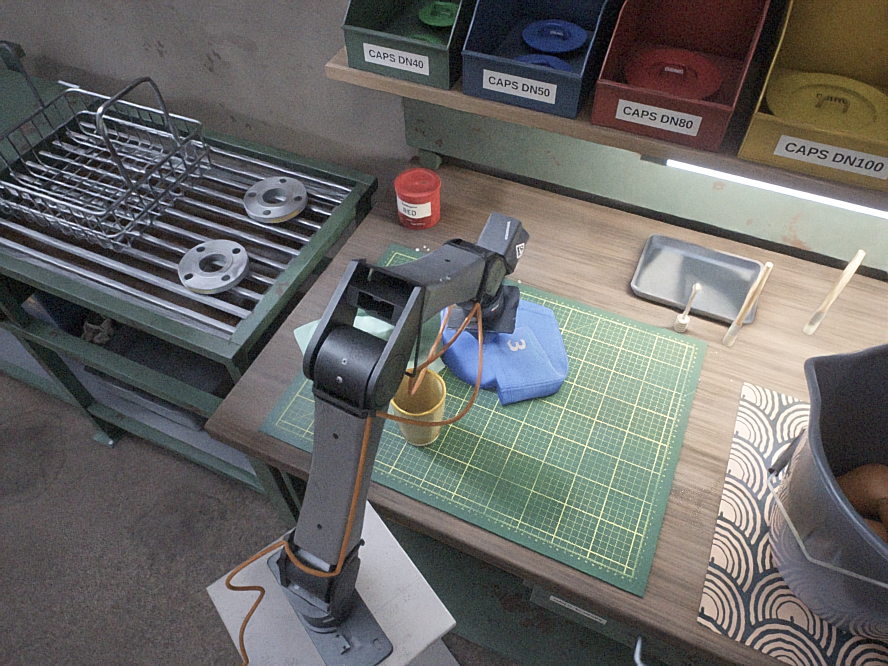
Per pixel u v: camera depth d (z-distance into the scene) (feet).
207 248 4.002
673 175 3.733
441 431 3.256
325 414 2.041
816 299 3.746
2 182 3.974
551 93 2.787
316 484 2.210
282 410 3.356
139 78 3.727
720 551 2.852
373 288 2.034
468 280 2.395
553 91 2.776
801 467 2.371
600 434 3.223
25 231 4.241
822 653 2.590
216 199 4.660
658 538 2.900
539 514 2.974
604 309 3.739
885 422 2.704
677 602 2.728
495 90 2.895
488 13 2.939
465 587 4.844
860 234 3.508
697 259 3.951
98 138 5.303
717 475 3.081
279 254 4.237
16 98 5.200
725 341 3.537
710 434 3.218
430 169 4.581
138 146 4.754
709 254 3.925
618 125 2.763
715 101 2.877
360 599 2.644
